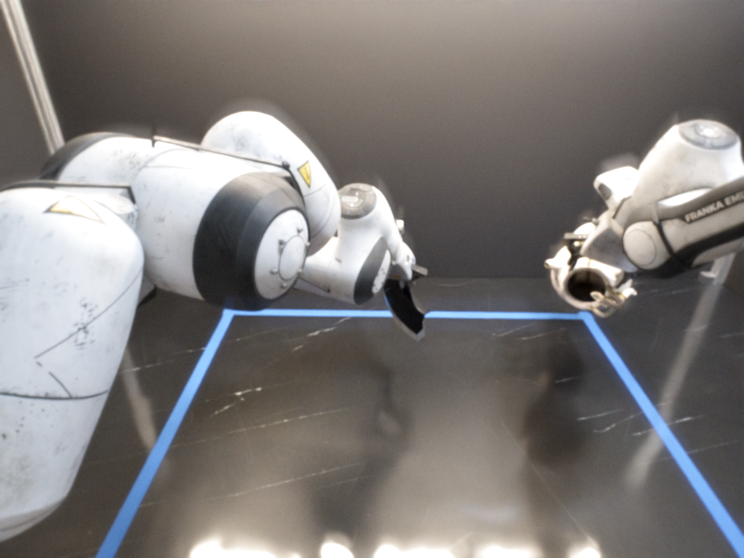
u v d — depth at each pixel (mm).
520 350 1122
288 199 339
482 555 693
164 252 323
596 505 765
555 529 729
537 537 717
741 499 777
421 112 1213
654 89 1180
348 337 1166
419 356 1100
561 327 1206
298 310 1273
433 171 1285
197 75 1179
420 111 1212
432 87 1184
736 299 1330
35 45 1154
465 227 1362
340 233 705
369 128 1233
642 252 610
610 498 776
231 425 912
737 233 511
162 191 323
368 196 703
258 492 783
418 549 700
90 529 728
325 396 983
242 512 752
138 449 862
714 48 1136
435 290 1370
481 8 1101
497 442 877
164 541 711
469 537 717
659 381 1028
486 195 1315
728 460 845
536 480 805
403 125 1229
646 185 679
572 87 1180
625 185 757
